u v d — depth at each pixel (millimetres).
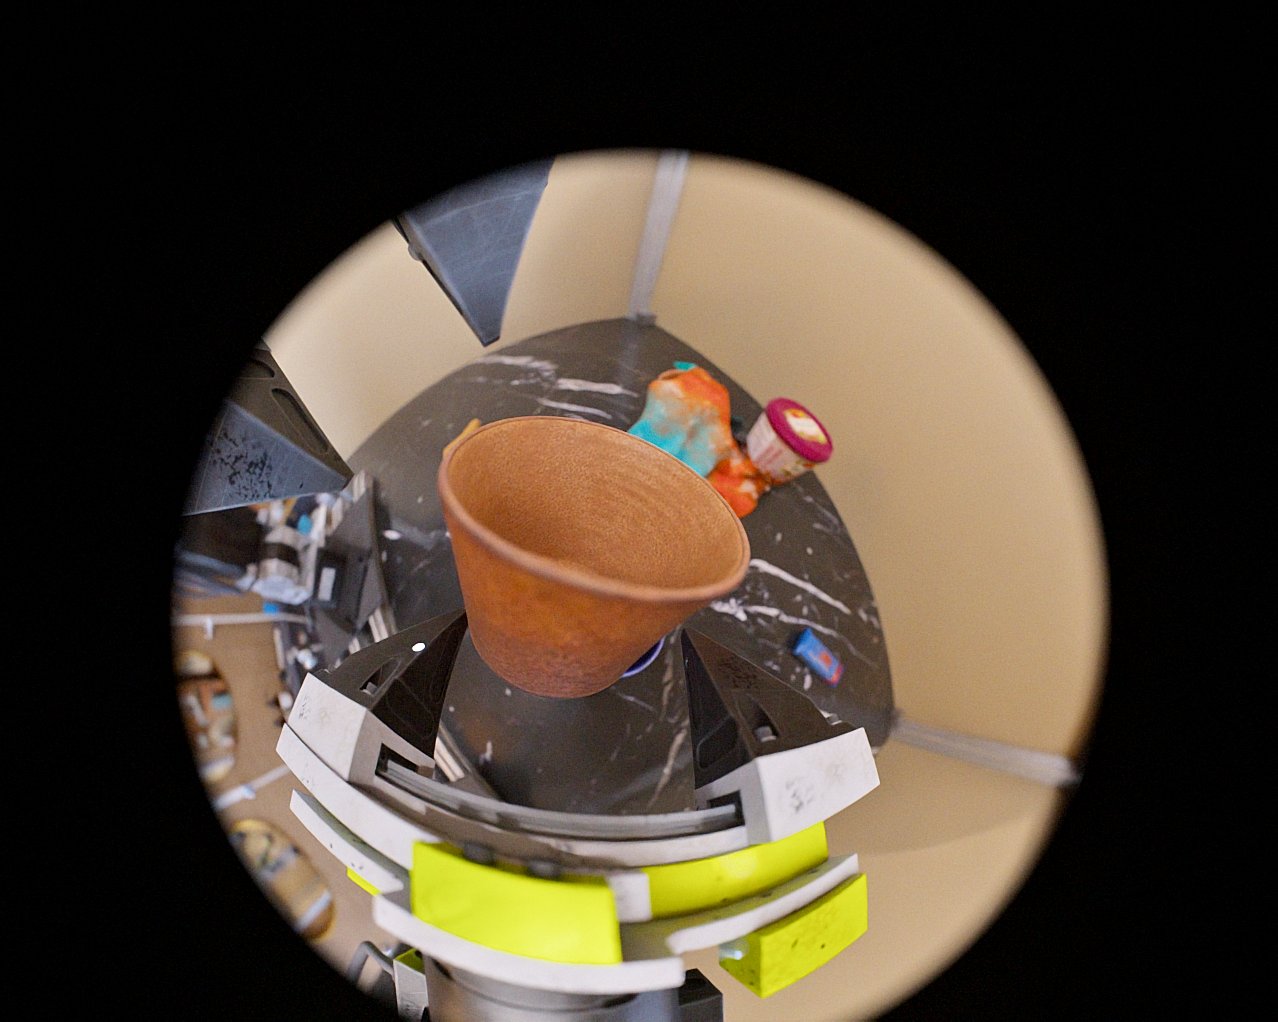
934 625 232
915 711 308
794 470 277
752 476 325
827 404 229
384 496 240
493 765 260
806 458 237
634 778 286
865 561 354
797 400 272
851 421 213
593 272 141
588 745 280
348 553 188
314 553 117
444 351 186
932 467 127
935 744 213
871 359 95
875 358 88
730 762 54
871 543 321
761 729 54
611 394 304
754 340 225
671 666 299
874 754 366
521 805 261
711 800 60
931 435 97
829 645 339
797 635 328
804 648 305
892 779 271
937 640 229
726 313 201
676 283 176
